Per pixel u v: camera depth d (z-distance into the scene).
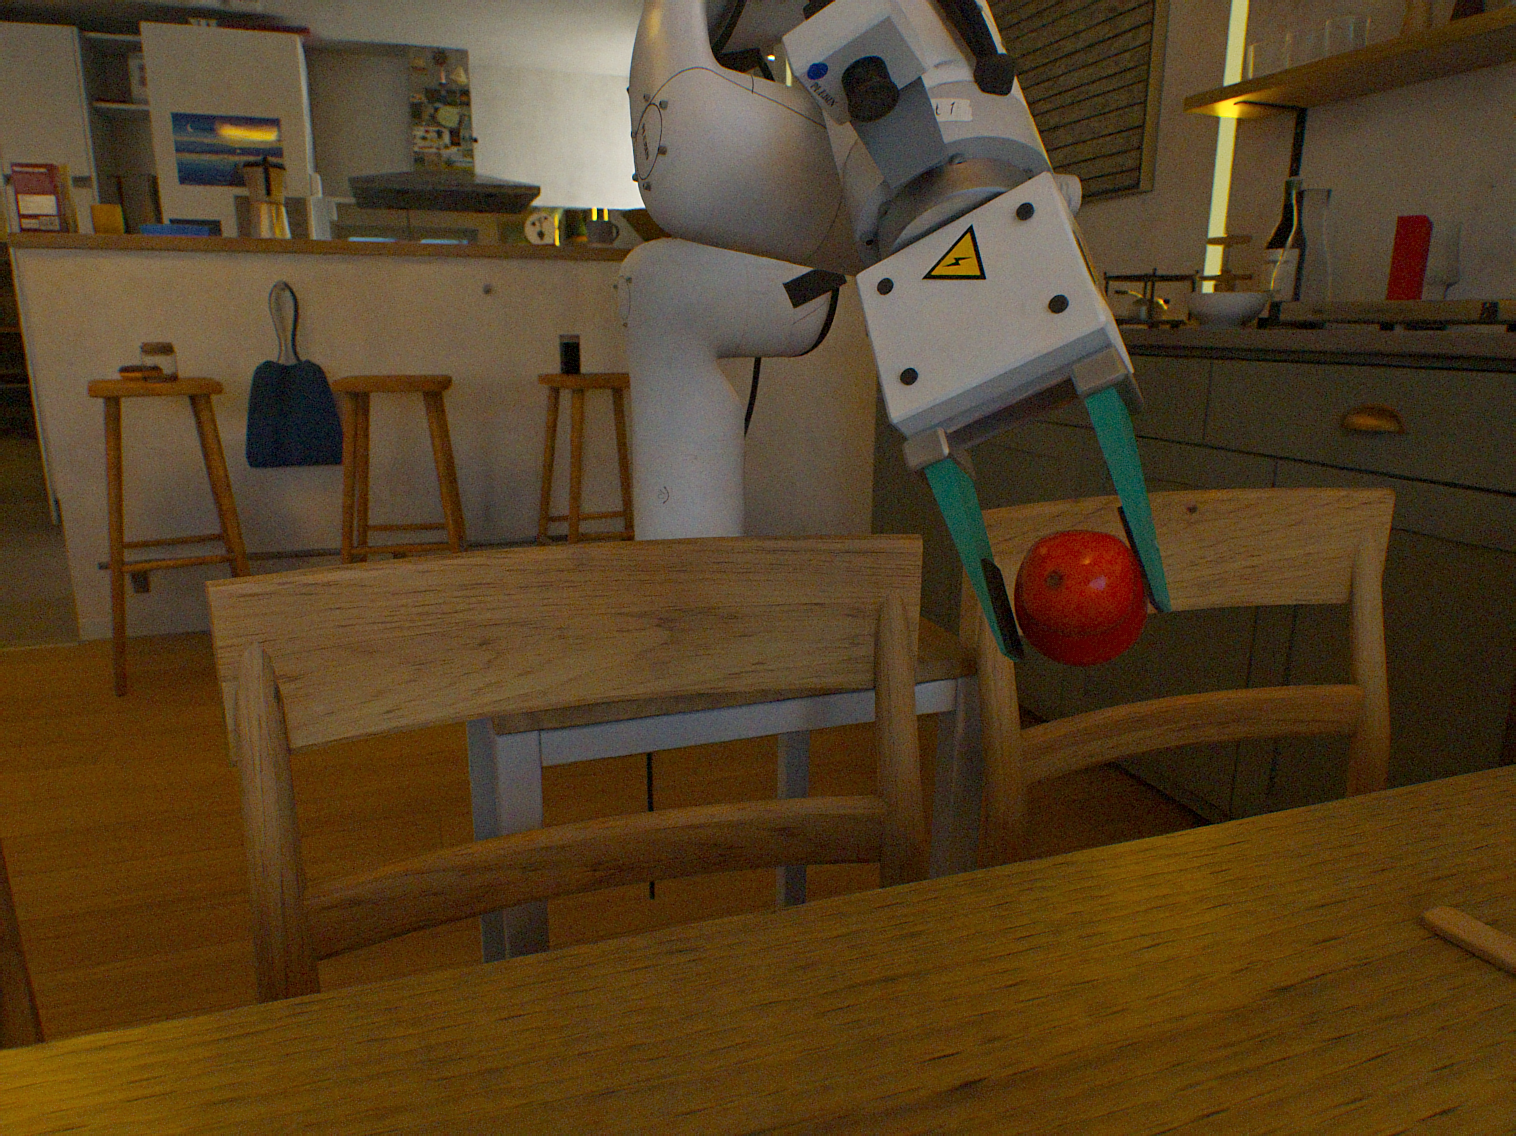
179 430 2.933
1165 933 0.296
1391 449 1.409
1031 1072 0.240
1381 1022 0.257
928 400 0.331
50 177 2.693
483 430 3.219
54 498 4.638
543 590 0.578
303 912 0.515
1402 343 1.355
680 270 0.766
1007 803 0.712
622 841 0.596
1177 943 0.291
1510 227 1.643
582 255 3.169
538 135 5.357
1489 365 1.275
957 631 2.615
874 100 0.315
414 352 3.096
